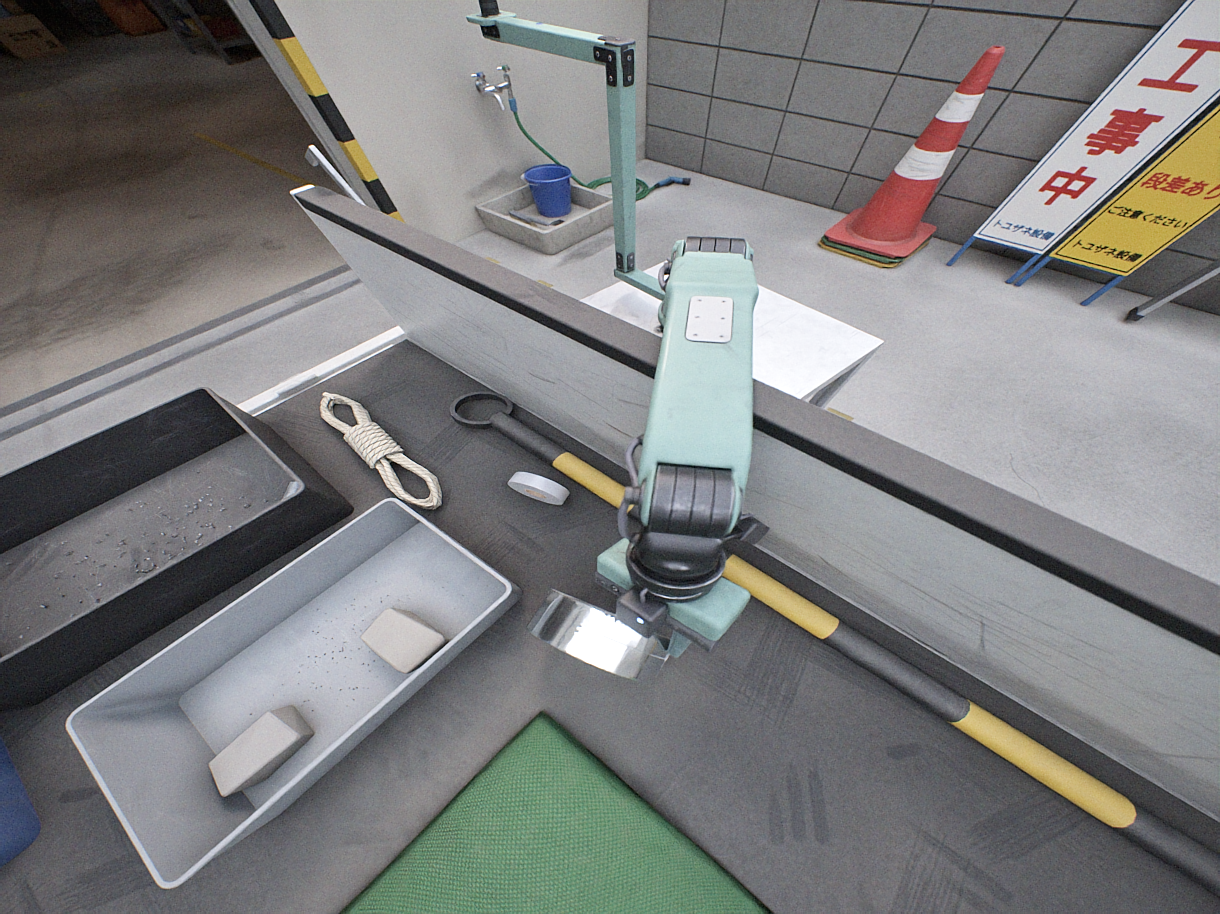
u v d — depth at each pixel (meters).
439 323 0.563
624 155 0.683
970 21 1.391
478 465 0.592
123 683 0.375
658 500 0.232
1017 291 1.721
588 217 1.934
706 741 0.405
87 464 0.526
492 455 0.601
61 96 3.501
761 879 0.351
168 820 0.335
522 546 0.522
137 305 1.836
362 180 1.640
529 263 1.933
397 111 1.534
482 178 1.927
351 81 1.392
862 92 1.694
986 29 1.385
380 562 0.512
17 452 1.395
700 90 2.041
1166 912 0.334
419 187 1.768
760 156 2.123
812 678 0.433
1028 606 0.279
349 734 0.346
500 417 0.600
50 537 0.543
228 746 0.386
